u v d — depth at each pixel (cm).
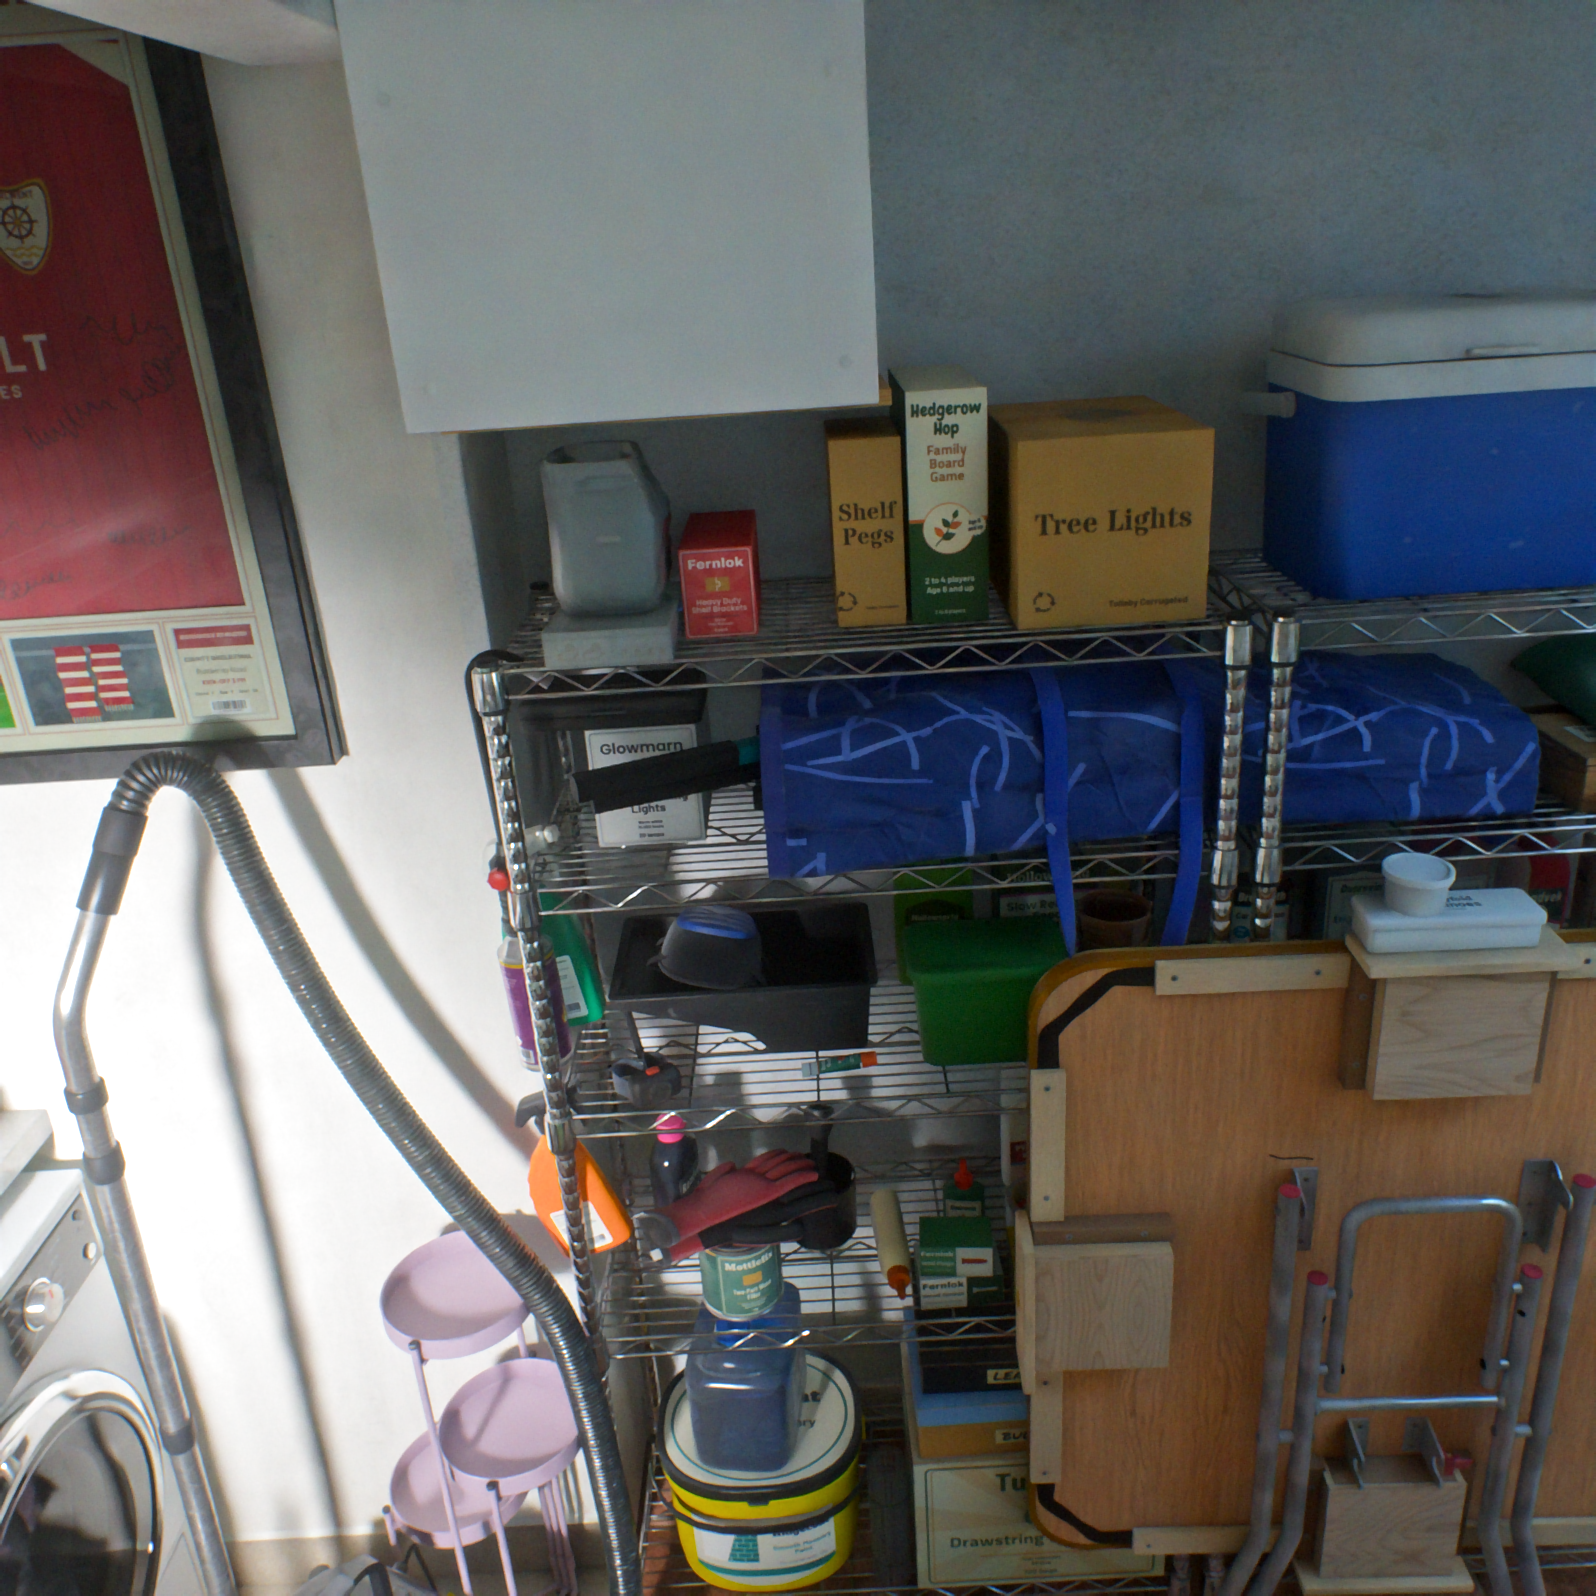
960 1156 206.3
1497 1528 175.1
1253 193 160.9
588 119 117.8
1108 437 136.0
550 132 118.1
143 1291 154.4
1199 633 174.2
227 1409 199.4
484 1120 180.6
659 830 160.0
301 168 136.7
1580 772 152.2
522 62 116.0
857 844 146.2
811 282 123.1
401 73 116.2
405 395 126.3
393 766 161.3
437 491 149.1
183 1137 181.0
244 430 142.7
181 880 166.6
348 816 163.7
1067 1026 154.7
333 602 153.6
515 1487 170.8
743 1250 174.5
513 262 122.1
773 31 115.4
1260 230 162.5
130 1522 180.9
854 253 122.2
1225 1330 170.8
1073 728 146.2
